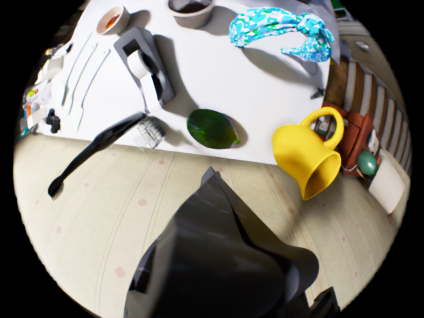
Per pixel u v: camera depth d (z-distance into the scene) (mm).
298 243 132
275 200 213
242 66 184
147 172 218
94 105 192
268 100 218
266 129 251
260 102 221
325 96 872
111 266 67
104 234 96
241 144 268
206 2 94
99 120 214
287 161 189
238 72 191
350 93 703
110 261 72
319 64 160
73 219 83
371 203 200
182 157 285
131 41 104
